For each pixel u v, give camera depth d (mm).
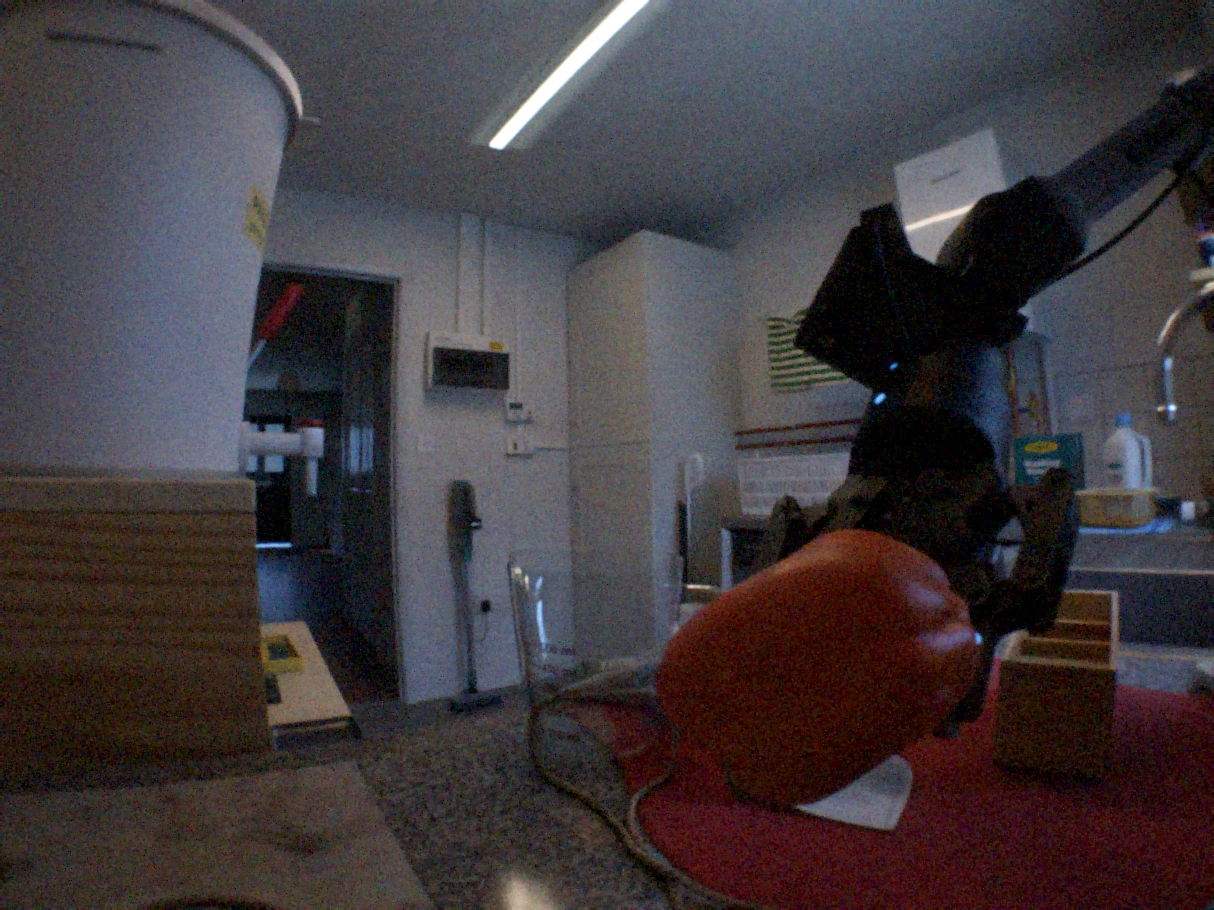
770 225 2831
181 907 168
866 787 272
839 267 299
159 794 248
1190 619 592
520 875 223
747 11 1545
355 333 3999
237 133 436
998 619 166
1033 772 256
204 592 333
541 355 3174
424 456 2764
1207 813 175
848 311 292
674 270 2807
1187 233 1333
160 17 356
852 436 2351
